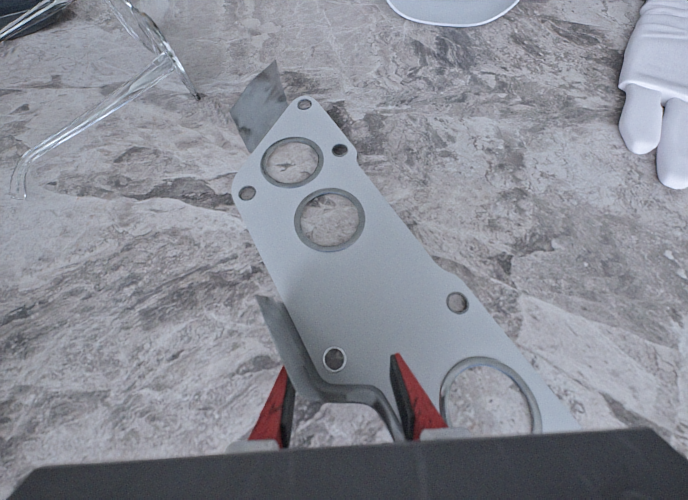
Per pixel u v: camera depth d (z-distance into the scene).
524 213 0.156
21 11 0.245
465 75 0.208
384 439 0.114
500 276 0.141
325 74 0.216
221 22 0.255
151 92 0.217
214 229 0.161
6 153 0.196
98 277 0.152
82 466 0.050
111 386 0.128
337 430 0.117
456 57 0.218
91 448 0.118
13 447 0.120
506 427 0.114
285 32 0.244
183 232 0.161
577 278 0.139
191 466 0.050
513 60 0.213
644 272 0.139
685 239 0.145
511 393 0.119
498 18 0.237
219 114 0.203
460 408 0.118
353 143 0.185
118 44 0.248
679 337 0.125
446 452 0.051
